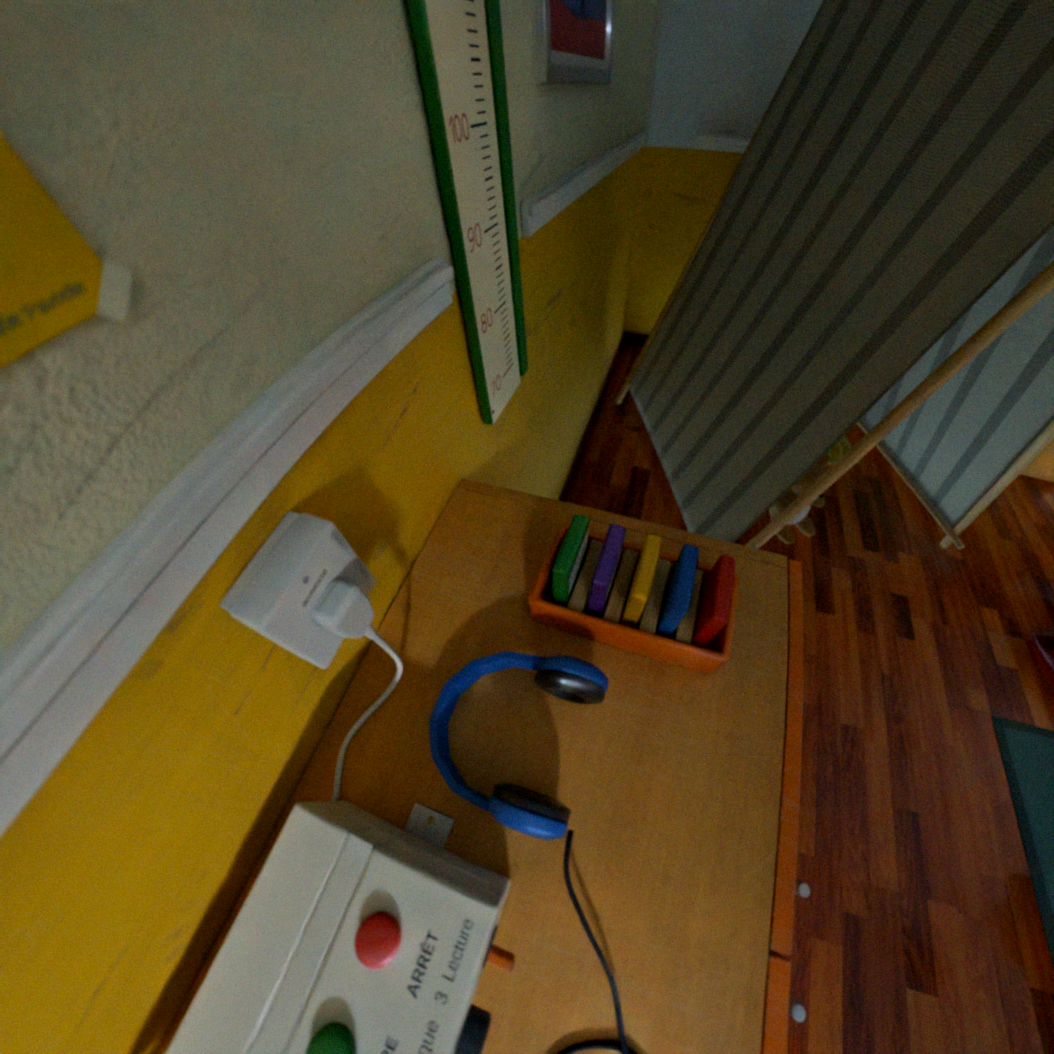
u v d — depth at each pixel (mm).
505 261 458
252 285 197
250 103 161
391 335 313
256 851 288
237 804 263
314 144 201
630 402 1602
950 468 994
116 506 160
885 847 685
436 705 349
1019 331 669
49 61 99
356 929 206
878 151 583
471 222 362
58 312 120
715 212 1013
